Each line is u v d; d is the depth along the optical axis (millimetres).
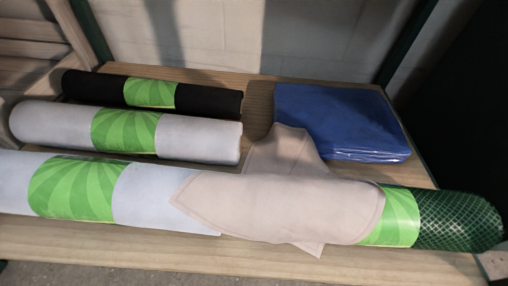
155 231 434
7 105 560
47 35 787
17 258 390
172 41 814
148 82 600
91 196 359
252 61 858
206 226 365
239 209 368
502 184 503
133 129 470
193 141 471
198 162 514
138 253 406
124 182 368
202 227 372
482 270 445
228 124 490
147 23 770
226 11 728
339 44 790
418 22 668
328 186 392
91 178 368
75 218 378
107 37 816
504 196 497
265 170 545
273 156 562
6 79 769
